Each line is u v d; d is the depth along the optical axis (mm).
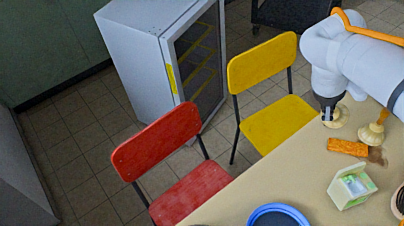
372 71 375
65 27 2009
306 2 2456
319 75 580
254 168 956
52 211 1652
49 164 1944
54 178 1875
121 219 1668
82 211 1720
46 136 2093
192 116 1142
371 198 861
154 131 1051
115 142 2002
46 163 1951
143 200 1191
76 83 2402
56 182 1856
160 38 1260
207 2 1406
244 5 2860
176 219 1178
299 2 2465
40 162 1961
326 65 482
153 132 1050
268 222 843
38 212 1530
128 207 1708
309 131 1023
